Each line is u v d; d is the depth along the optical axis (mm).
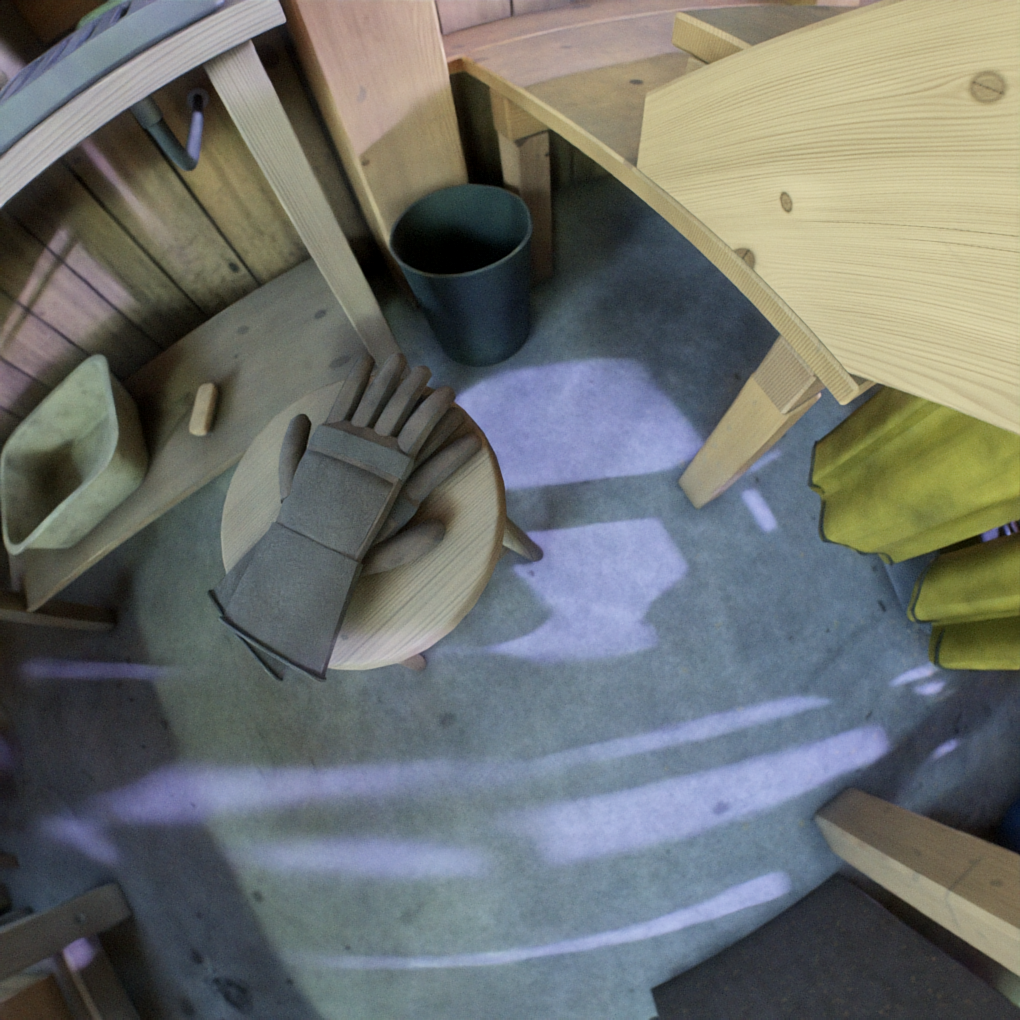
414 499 418
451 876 708
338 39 470
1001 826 580
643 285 1046
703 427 924
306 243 460
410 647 397
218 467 703
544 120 556
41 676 881
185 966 646
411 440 407
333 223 456
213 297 925
